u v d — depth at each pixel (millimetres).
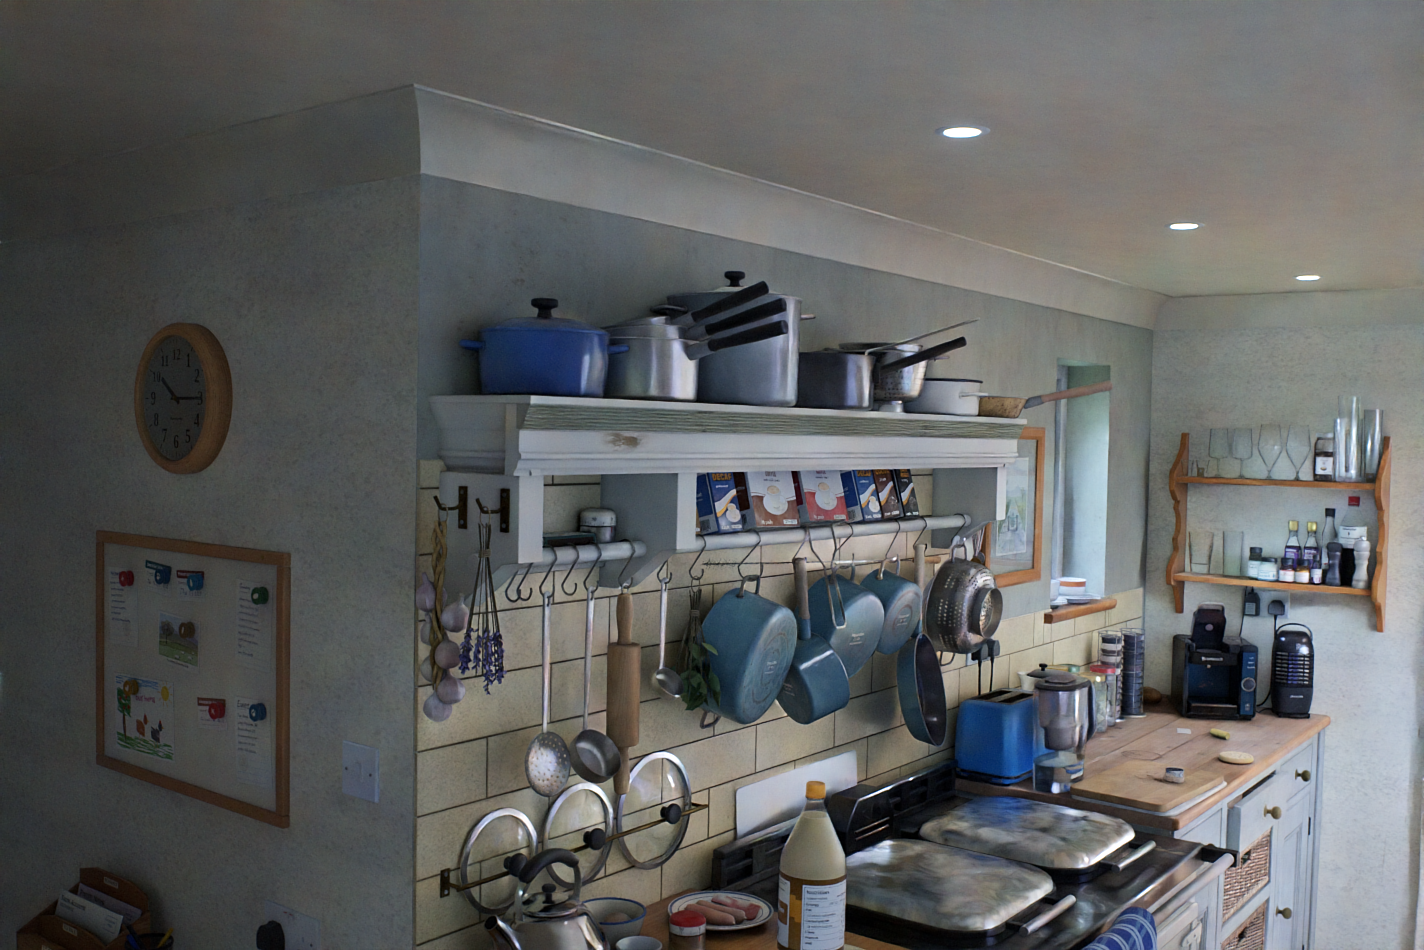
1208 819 3257
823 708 2609
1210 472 4395
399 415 2027
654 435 2139
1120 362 4274
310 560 2168
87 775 2631
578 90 1873
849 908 2427
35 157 2394
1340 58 1618
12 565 2816
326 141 2082
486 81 1831
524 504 1938
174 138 2222
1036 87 1801
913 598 2936
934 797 3220
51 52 1704
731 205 2563
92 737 2616
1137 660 4112
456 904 2089
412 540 2012
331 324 2127
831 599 2731
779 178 2495
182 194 2372
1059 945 2327
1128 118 1960
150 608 2458
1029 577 3718
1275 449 4179
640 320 2158
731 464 2311
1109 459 4226
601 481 2322
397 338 2028
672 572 2488
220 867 2345
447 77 1813
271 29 1599
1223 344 4363
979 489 3204
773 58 1693
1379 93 1773
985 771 3277
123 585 2485
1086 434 4258
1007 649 3658
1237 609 4346
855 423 2594
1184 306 4403
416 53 1697
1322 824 4188
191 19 1561
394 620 2040
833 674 2605
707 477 2436
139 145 2283
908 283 3165
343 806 2125
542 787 2090
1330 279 3795
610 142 2187
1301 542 4221
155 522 2458
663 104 1945
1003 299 3576
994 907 2364
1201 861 2911
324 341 2138
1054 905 2427
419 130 1956
